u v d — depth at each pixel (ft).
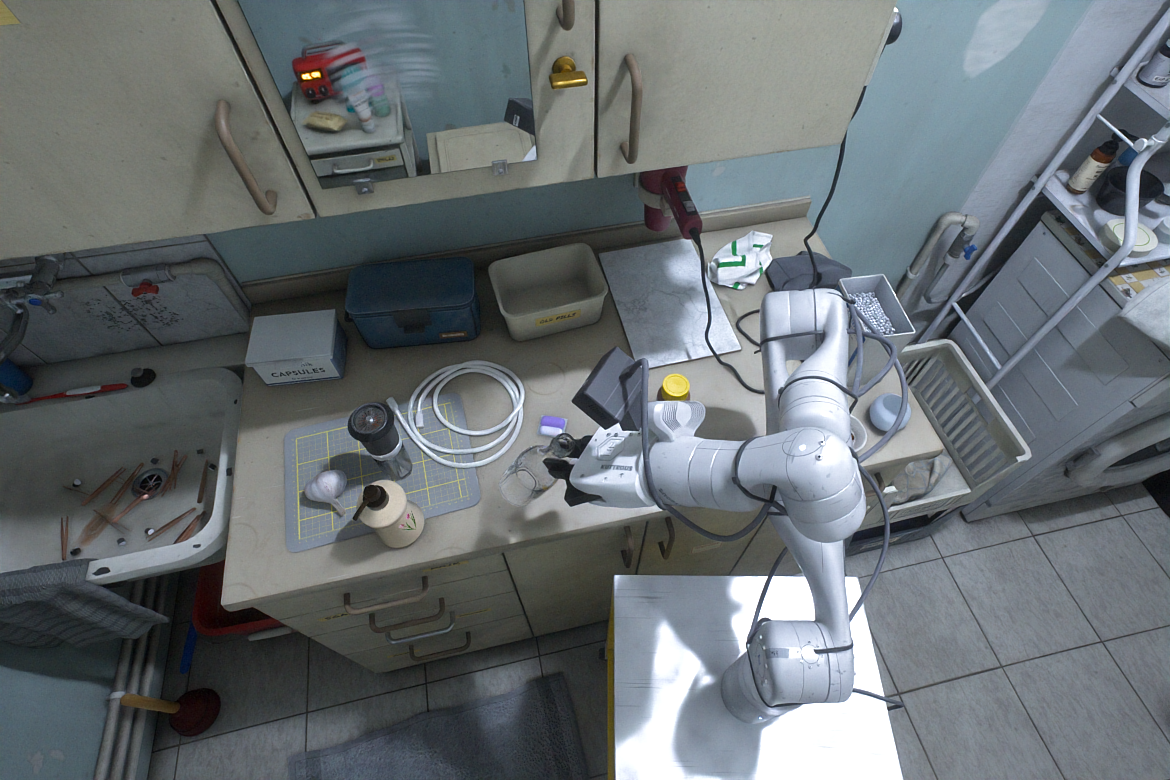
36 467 4.096
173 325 4.003
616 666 3.326
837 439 1.757
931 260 5.376
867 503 4.231
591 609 4.932
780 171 4.132
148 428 4.179
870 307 3.556
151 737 5.122
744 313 3.979
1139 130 4.616
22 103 1.661
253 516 3.198
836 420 1.968
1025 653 5.571
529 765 5.035
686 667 3.327
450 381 3.669
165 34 1.598
